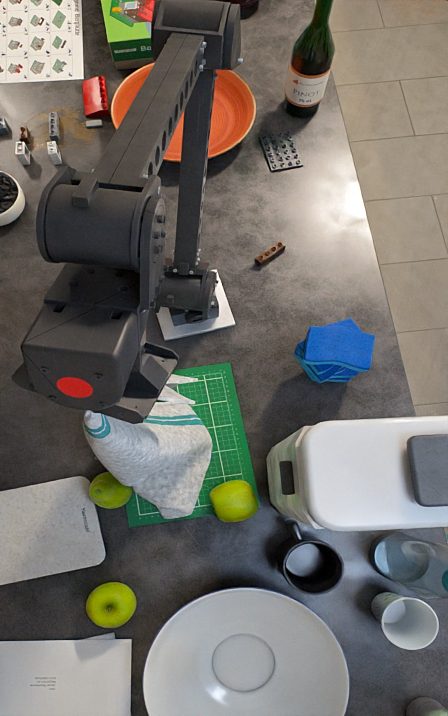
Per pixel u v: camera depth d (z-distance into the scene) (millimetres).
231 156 1144
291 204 1115
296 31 1228
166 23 576
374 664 895
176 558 937
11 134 1157
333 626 910
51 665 887
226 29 575
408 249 2072
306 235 1097
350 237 1096
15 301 1059
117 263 359
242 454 981
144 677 804
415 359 1960
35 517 937
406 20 2351
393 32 2335
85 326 361
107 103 1156
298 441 607
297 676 866
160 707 817
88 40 1221
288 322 1049
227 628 891
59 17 1236
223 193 1121
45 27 1229
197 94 703
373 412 1004
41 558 920
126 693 876
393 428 577
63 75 1196
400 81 2270
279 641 886
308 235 1097
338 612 915
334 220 1105
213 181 1128
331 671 838
